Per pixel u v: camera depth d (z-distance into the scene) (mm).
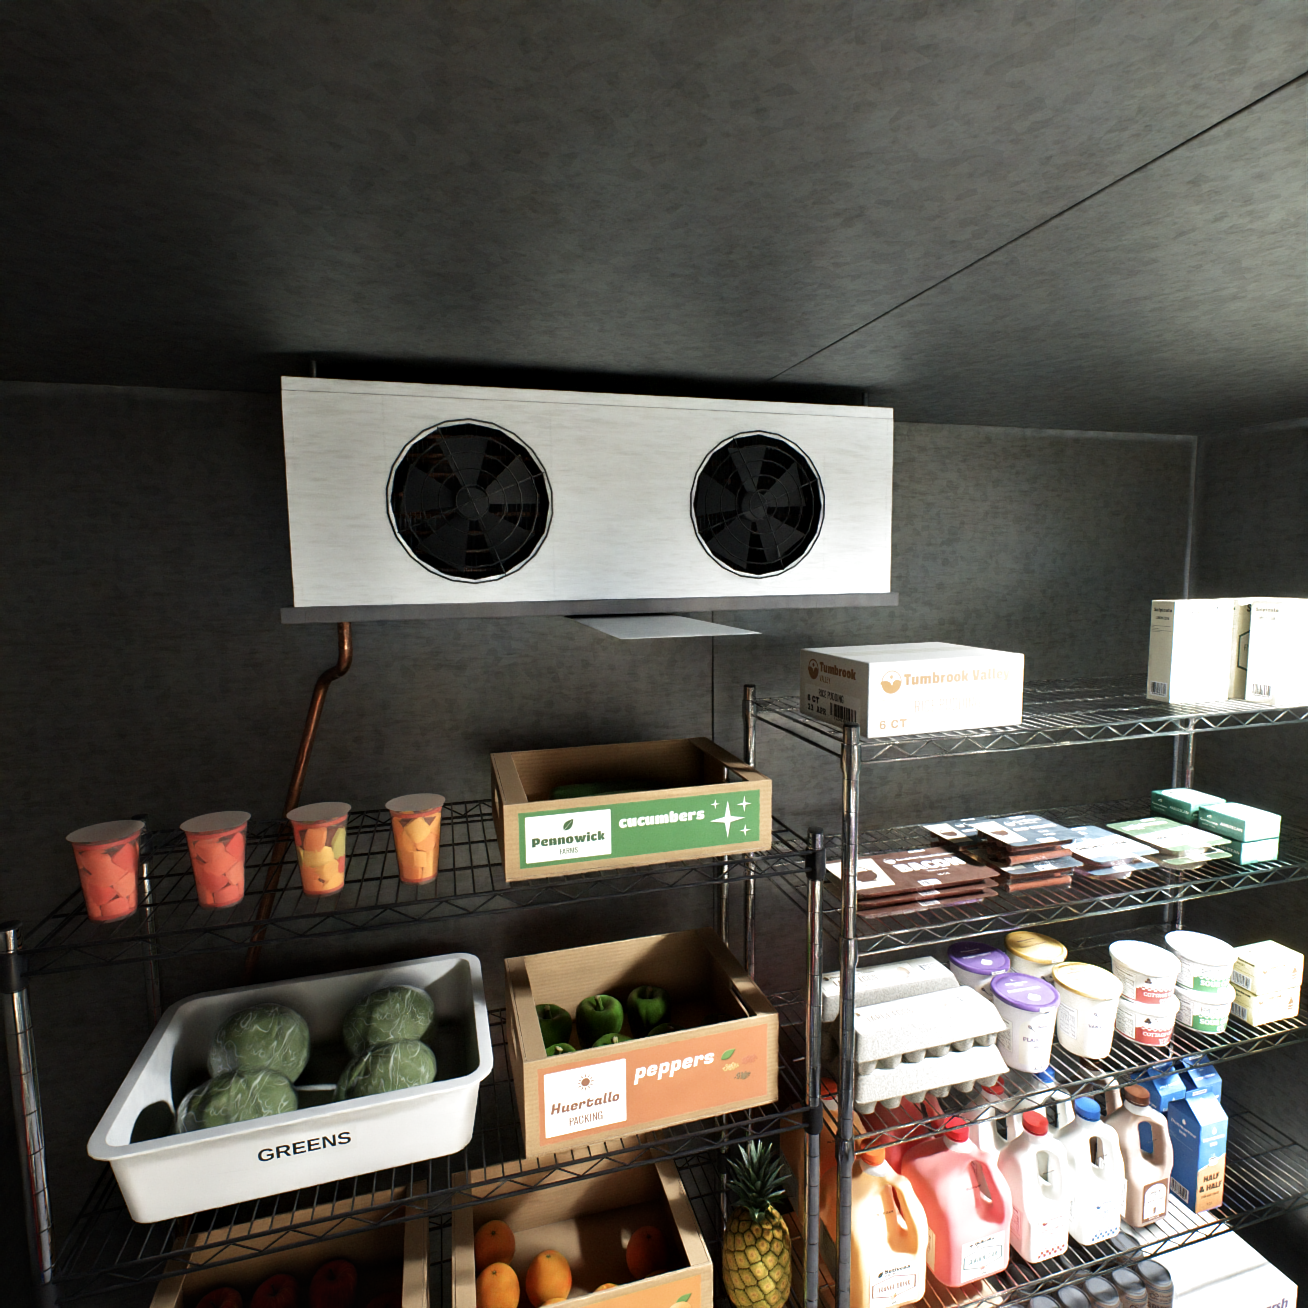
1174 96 496
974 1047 1324
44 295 829
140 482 1257
